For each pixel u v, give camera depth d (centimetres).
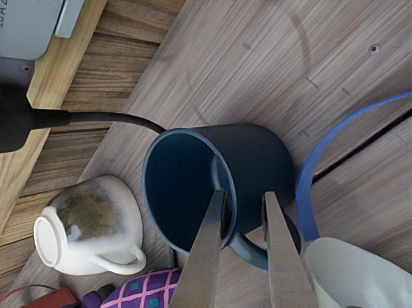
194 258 15.7
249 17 26.4
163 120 34.6
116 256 37.6
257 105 26.9
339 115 22.8
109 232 36.3
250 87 27.1
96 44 35.8
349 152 22.8
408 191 20.7
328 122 23.3
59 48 25.9
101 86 41.8
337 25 22.1
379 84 21.0
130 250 38.5
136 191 39.2
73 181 58.8
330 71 22.8
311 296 13.4
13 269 80.1
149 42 40.8
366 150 21.9
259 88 26.6
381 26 20.5
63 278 55.3
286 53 24.7
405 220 21.0
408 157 20.4
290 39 24.4
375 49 20.8
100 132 50.3
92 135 49.8
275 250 16.1
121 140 39.9
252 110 27.2
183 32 31.1
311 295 13.5
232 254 30.7
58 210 36.0
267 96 26.2
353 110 22.1
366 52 21.2
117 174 41.4
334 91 22.8
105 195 37.8
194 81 31.0
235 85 28.0
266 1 25.2
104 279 46.7
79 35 25.9
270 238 17.0
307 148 24.6
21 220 60.6
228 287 31.5
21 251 72.8
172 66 32.7
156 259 38.3
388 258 22.0
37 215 62.4
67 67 27.9
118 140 40.3
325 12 22.5
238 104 28.1
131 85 44.8
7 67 18.4
